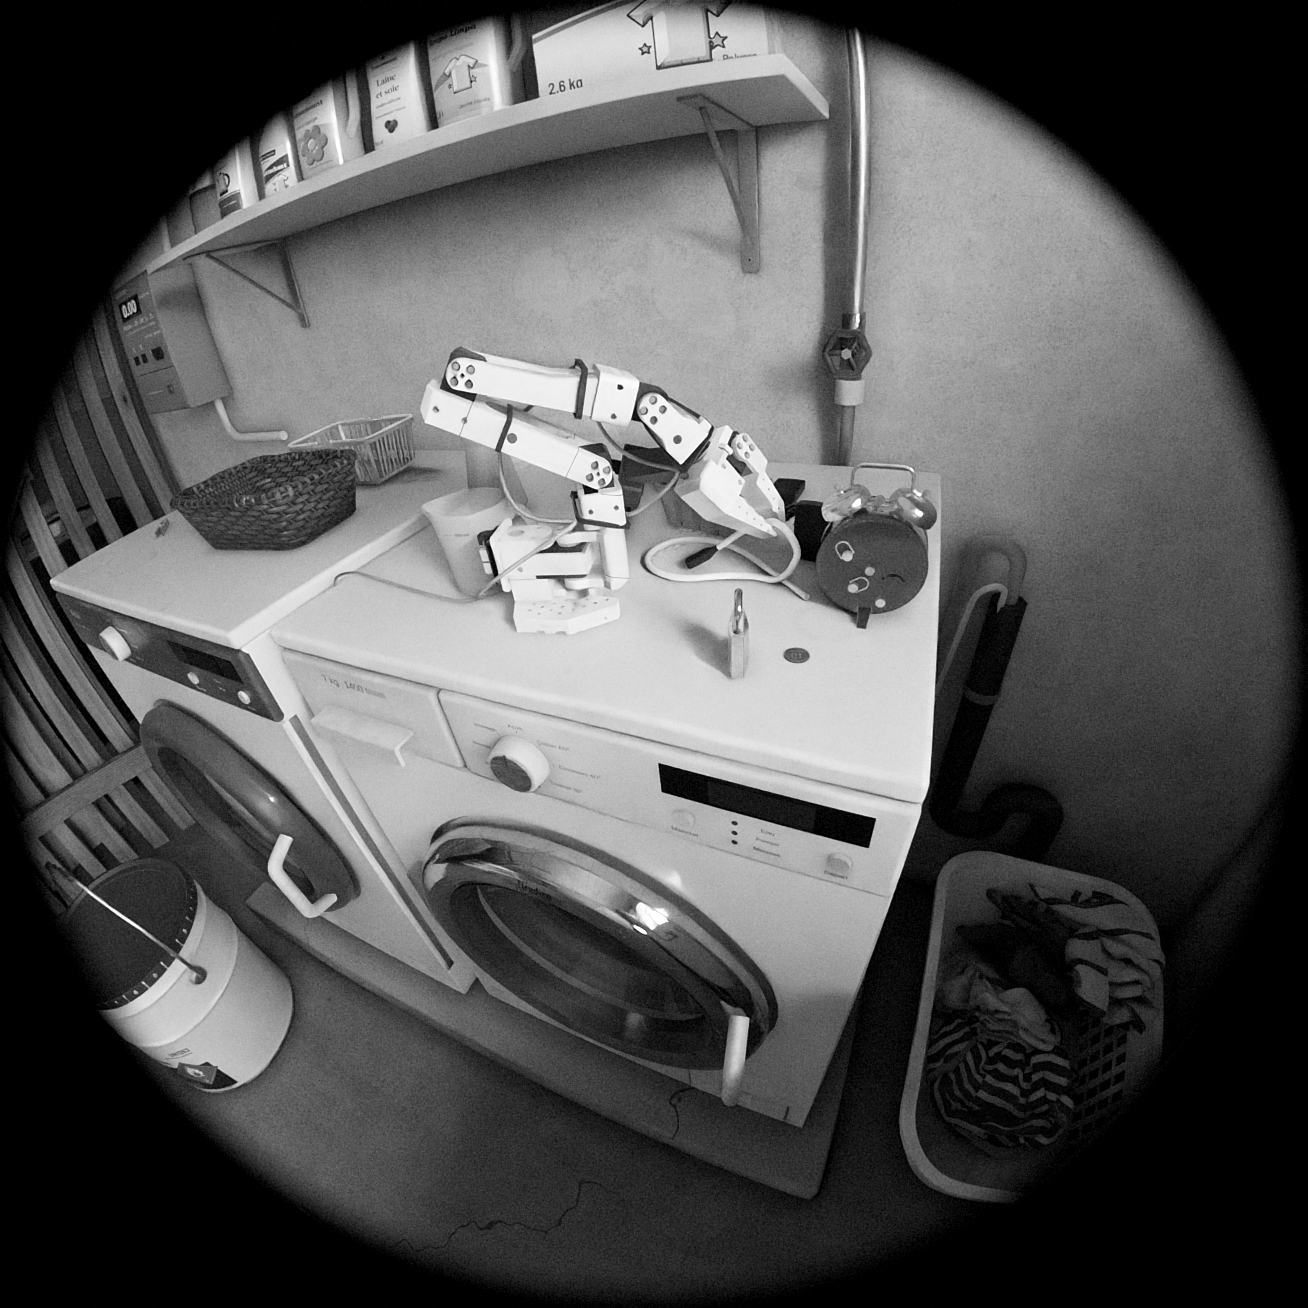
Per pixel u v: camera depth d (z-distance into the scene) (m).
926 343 0.683
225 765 0.721
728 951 0.522
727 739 0.370
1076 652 0.824
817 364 0.751
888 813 0.346
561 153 0.678
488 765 0.507
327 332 1.035
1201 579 0.688
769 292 0.721
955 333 0.662
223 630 0.553
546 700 0.422
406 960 1.072
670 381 0.845
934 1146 0.842
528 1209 0.826
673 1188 0.844
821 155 0.605
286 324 1.062
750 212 0.668
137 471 1.634
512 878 0.530
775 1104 0.785
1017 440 0.702
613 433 0.932
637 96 0.455
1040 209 0.546
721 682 0.415
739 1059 0.500
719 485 0.448
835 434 0.795
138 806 1.371
